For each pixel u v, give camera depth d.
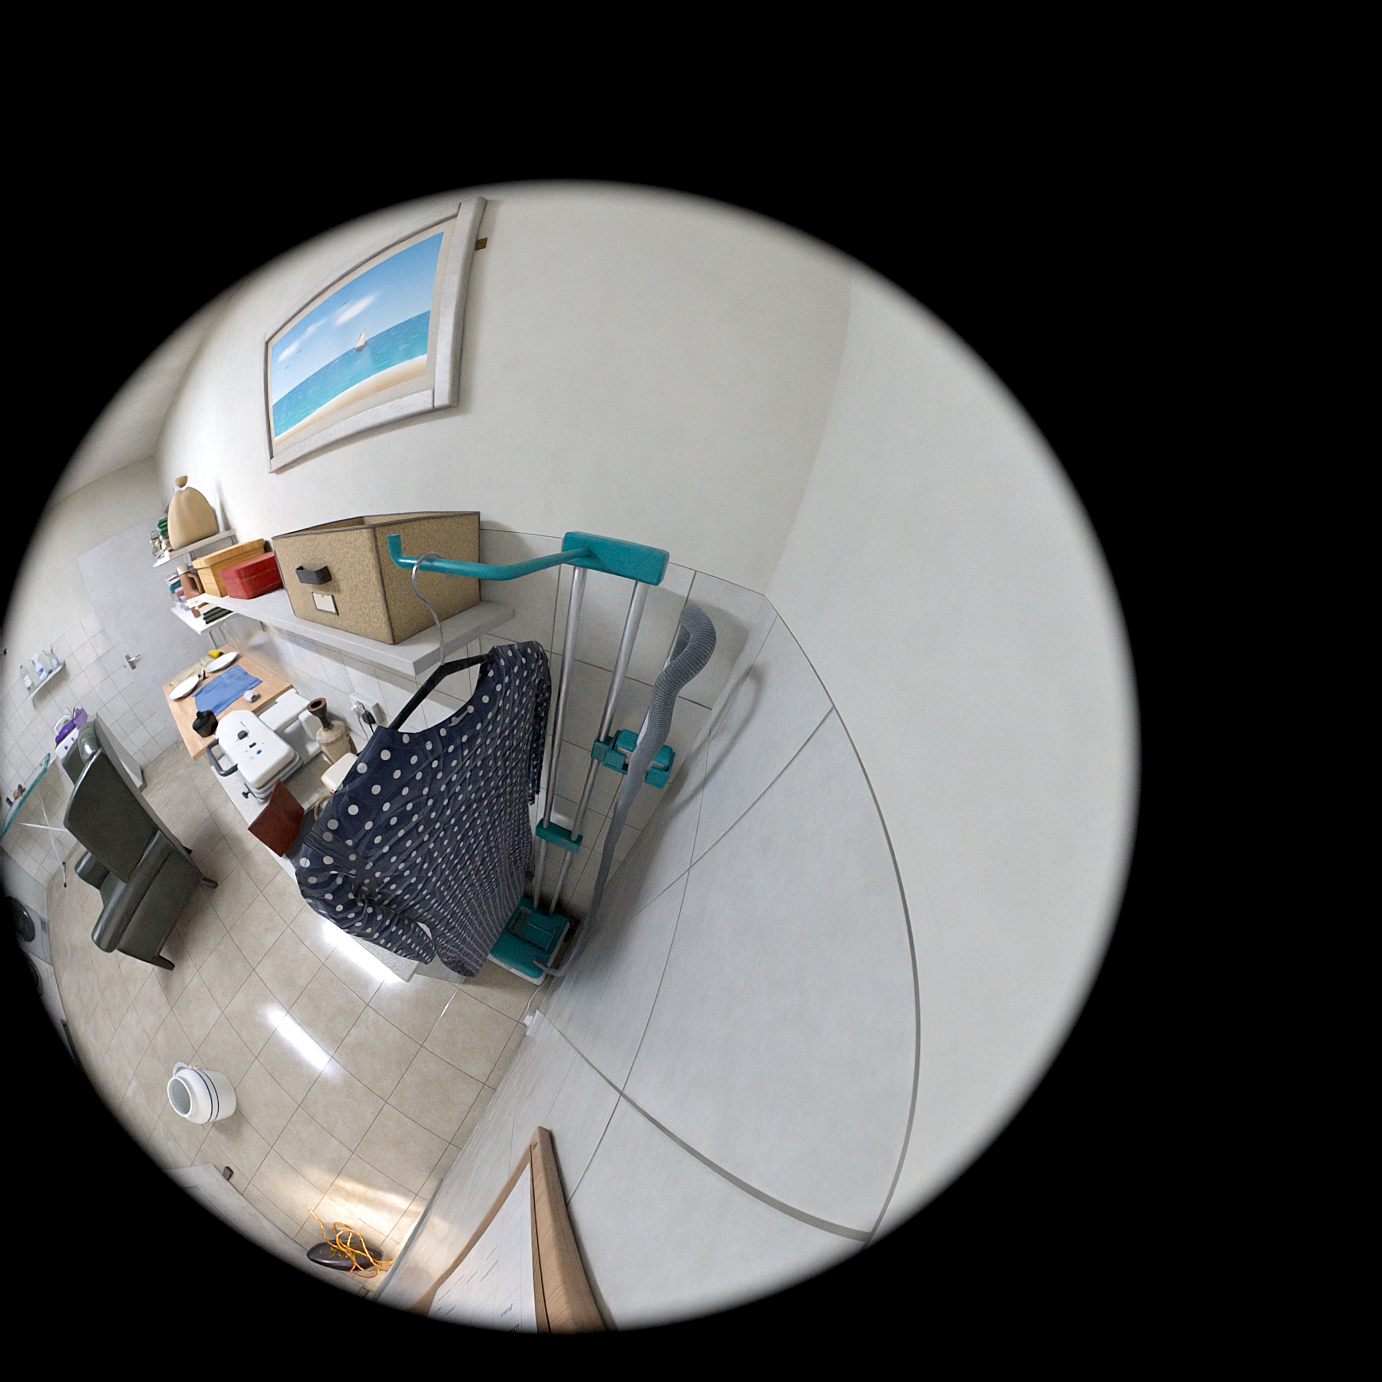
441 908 0.469
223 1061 0.549
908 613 0.075
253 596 0.536
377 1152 0.543
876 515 0.096
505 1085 0.702
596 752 0.509
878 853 0.070
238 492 0.526
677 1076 0.104
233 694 1.126
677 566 0.352
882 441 0.076
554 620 0.486
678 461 0.261
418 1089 0.801
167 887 0.793
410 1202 0.399
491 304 0.153
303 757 1.008
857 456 0.109
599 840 0.867
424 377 0.245
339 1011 0.952
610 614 0.440
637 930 0.341
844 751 0.107
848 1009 0.051
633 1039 0.176
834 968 0.065
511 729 0.471
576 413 0.257
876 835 0.073
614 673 0.408
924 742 0.062
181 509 0.434
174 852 0.867
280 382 0.240
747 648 0.349
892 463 0.073
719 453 0.236
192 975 0.756
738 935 0.134
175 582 0.866
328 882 0.215
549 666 0.553
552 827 0.769
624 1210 0.051
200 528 0.540
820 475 0.179
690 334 0.143
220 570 0.501
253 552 0.609
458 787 0.379
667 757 0.440
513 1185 0.119
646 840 0.609
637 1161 0.075
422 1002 1.081
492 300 0.148
